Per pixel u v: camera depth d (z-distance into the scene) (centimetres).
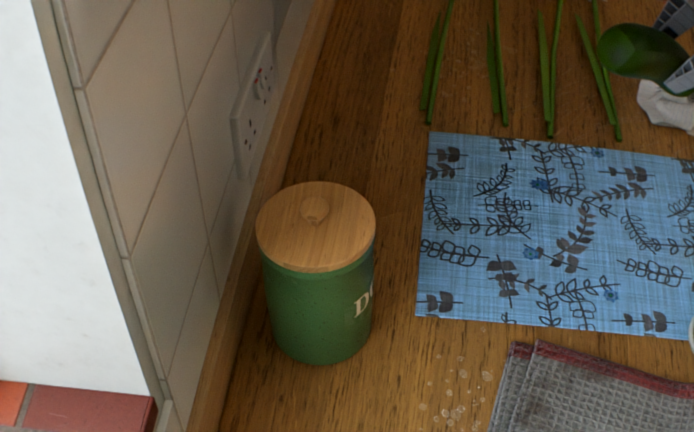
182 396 80.4
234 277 91.9
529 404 91.0
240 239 94.5
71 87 48.8
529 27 125.5
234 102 84.0
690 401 90.9
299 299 85.0
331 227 82.7
